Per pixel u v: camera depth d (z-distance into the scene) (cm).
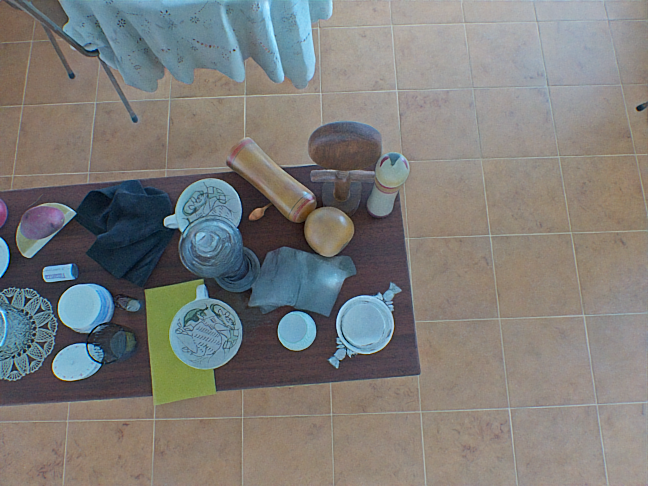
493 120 202.1
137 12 132.8
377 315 97.8
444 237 190.4
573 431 172.5
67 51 212.9
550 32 211.9
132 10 131.7
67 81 209.2
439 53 210.0
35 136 203.2
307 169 107.2
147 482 170.4
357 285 100.9
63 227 104.8
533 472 169.5
